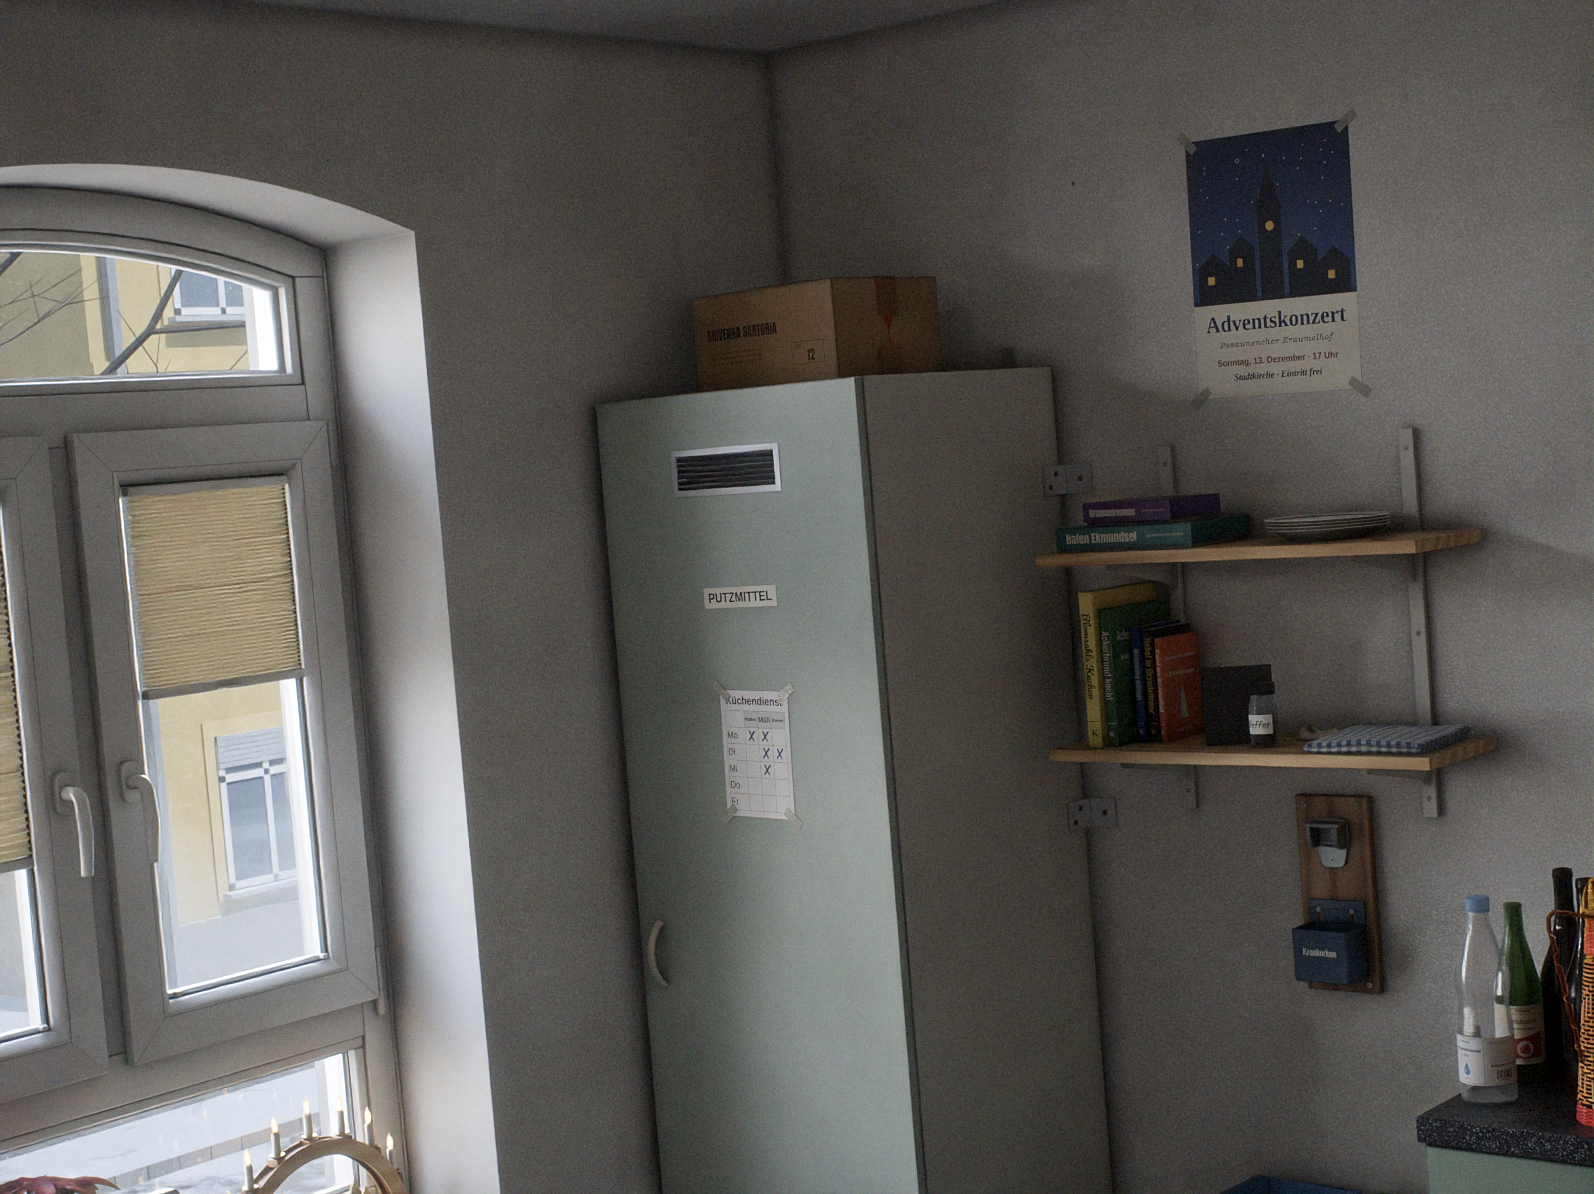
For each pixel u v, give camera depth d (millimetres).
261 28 3826
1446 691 3925
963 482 4135
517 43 4223
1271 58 4015
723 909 4231
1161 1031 4337
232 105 3783
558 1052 4246
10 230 3763
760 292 4242
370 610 4211
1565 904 3644
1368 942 4037
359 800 4202
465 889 4122
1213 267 4122
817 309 4153
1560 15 3699
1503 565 3842
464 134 4130
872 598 3955
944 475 4097
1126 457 4269
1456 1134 3474
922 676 4042
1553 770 3822
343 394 4201
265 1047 4074
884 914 4000
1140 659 4117
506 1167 4153
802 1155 4168
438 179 4086
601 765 4336
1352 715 4036
